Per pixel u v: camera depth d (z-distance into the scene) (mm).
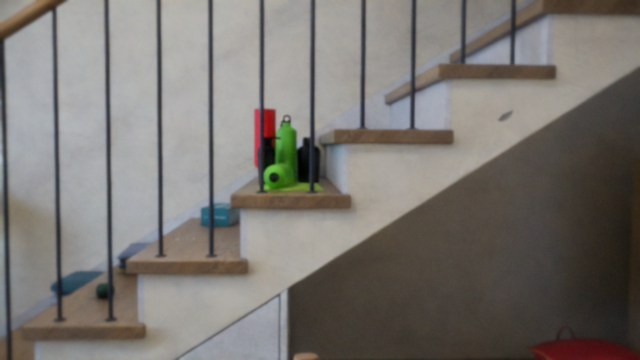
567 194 2646
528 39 1763
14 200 2547
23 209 2551
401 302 2642
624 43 1638
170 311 1627
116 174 2559
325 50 2566
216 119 2564
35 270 2567
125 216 2570
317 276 2620
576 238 2658
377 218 1636
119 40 2528
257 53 2555
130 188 2565
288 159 2076
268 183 1781
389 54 2579
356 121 2575
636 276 2082
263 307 1637
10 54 2513
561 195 2645
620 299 2682
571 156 2637
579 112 2627
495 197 2633
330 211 1630
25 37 2512
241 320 1637
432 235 2631
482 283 2652
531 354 2679
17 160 2538
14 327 2563
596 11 1612
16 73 2518
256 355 1644
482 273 2649
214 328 1635
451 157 1636
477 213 2633
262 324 1640
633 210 2102
